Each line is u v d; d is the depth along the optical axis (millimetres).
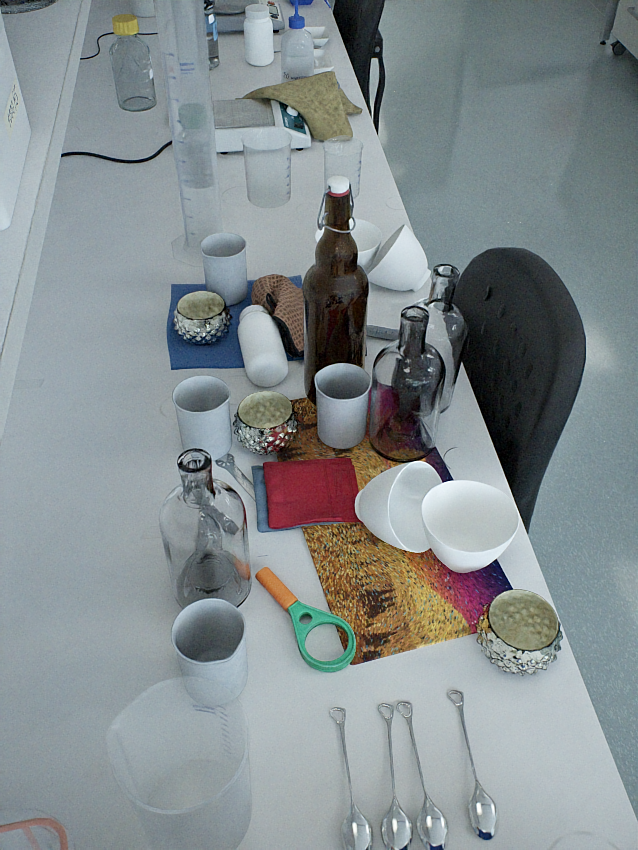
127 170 1655
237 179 1632
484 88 4114
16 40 668
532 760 813
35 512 1032
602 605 1992
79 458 1097
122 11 2283
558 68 4285
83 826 769
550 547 2114
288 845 757
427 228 3198
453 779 800
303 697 858
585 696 861
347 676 875
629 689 1840
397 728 835
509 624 913
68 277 1392
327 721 840
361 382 1086
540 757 815
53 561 979
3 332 404
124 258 1433
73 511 1033
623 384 2558
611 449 2361
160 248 1456
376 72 4252
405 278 1319
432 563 974
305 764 809
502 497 947
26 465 1088
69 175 1638
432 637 904
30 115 573
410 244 1306
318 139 1741
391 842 751
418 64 4325
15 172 493
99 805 782
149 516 1027
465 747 822
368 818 774
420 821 761
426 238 3147
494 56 4399
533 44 4513
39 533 1008
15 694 860
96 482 1067
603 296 2884
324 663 872
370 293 1364
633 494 2241
